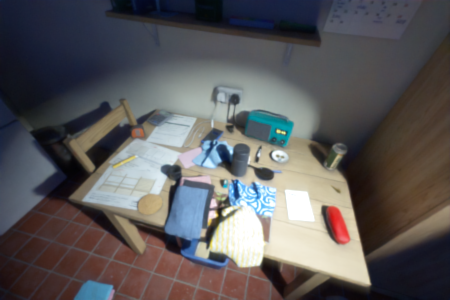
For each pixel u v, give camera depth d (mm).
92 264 1318
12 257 1324
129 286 1244
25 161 1412
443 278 914
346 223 832
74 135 1875
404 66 887
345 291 1302
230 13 908
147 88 1302
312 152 1139
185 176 956
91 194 851
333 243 767
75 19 1110
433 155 703
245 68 1058
